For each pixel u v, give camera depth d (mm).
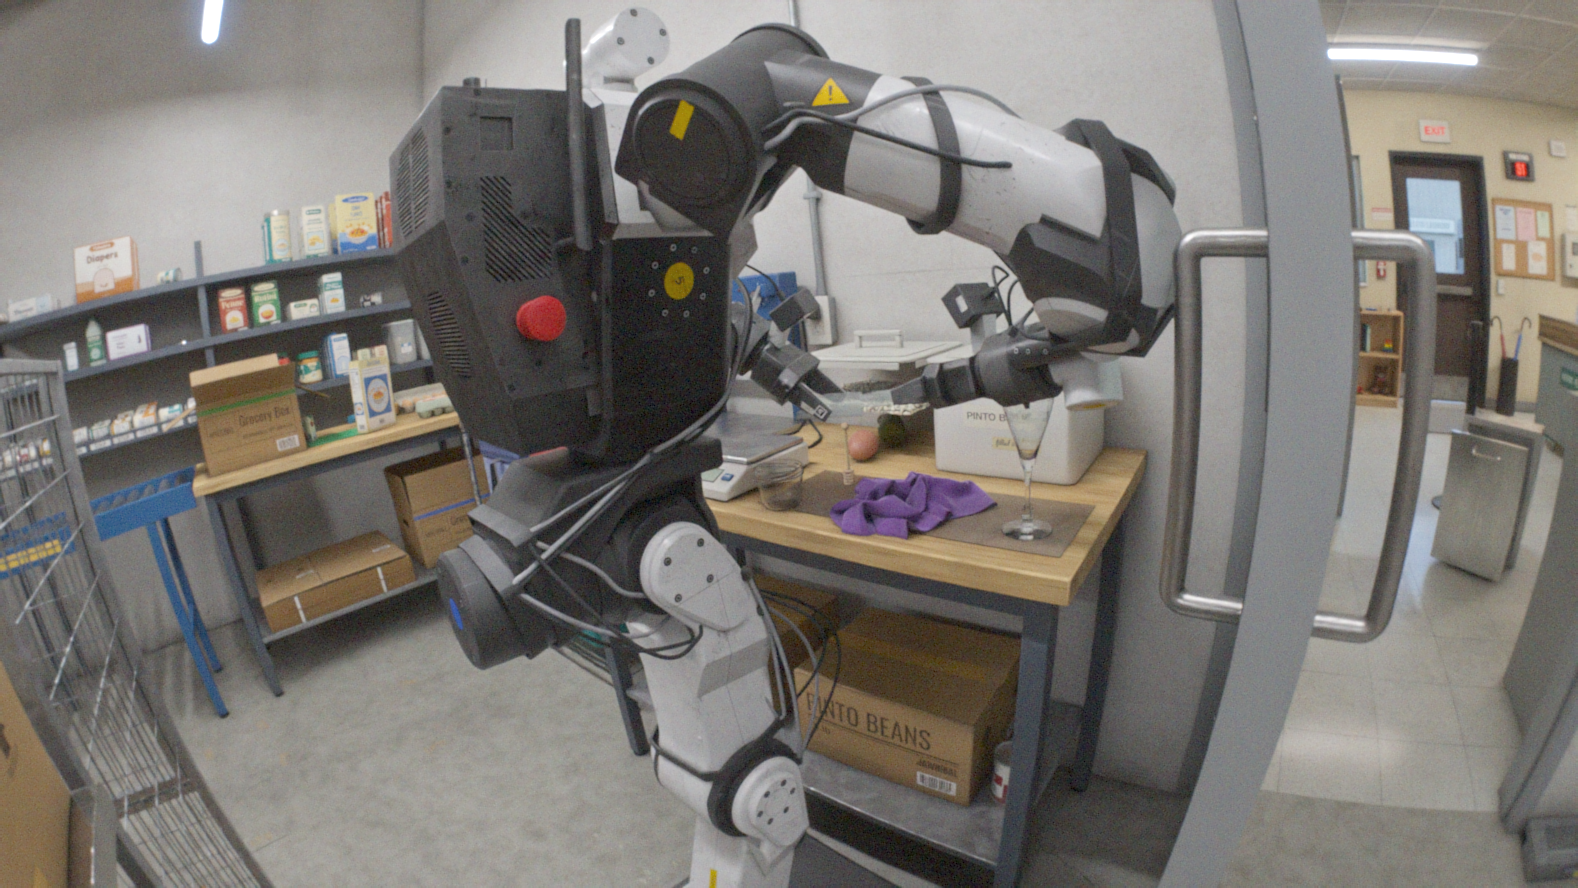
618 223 456
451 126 392
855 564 971
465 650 528
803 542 975
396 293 3011
